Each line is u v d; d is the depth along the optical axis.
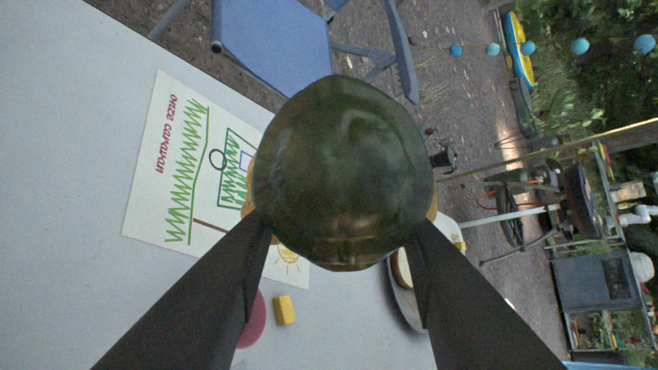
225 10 1.061
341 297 0.732
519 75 6.656
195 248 0.524
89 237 0.431
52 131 0.428
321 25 1.485
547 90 8.066
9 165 0.392
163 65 0.555
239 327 0.121
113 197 0.461
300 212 0.129
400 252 0.882
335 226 0.128
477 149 4.166
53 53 0.448
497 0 6.124
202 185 0.556
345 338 0.714
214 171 0.577
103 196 0.452
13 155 0.397
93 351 0.410
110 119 0.479
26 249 0.387
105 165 0.462
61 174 0.425
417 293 0.135
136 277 0.459
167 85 0.551
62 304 0.399
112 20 0.512
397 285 0.882
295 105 0.141
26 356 0.368
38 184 0.407
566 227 2.832
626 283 4.920
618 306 4.912
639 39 2.204
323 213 0.125
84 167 0.444
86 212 0.435
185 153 0.547
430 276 0.125
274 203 0.138
